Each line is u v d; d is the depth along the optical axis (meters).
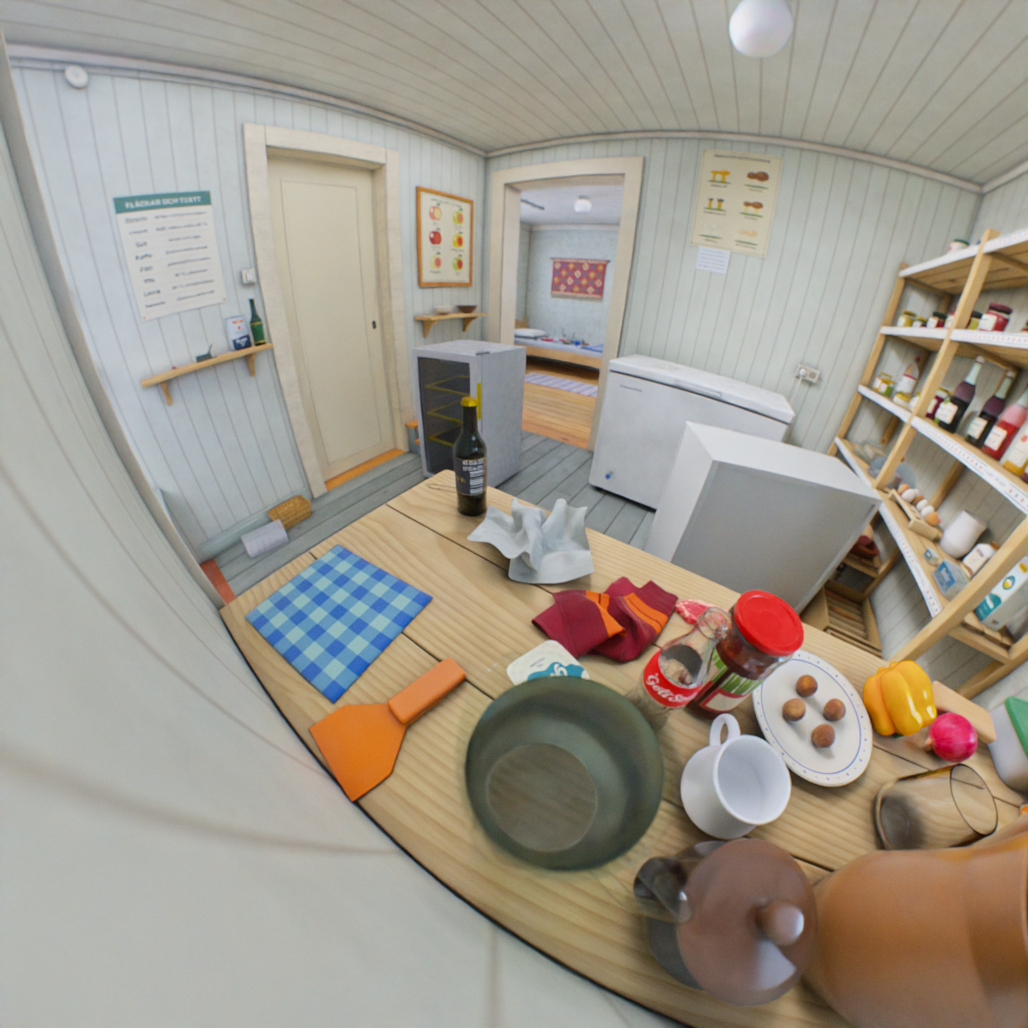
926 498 0.930
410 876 0.159
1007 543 0.340
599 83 0.854
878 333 1.139
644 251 1.675
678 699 0.240
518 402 1.972
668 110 0.962
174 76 0.403
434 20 0.508
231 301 1.119
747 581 1.216
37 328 0.087
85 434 0.140
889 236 0.865
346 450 2.185
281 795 0.117
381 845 0.180
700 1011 0.102
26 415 0.063
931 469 0.925
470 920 0.146
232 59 0.459
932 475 0.913
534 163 1.646
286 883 0.060
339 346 1.805
